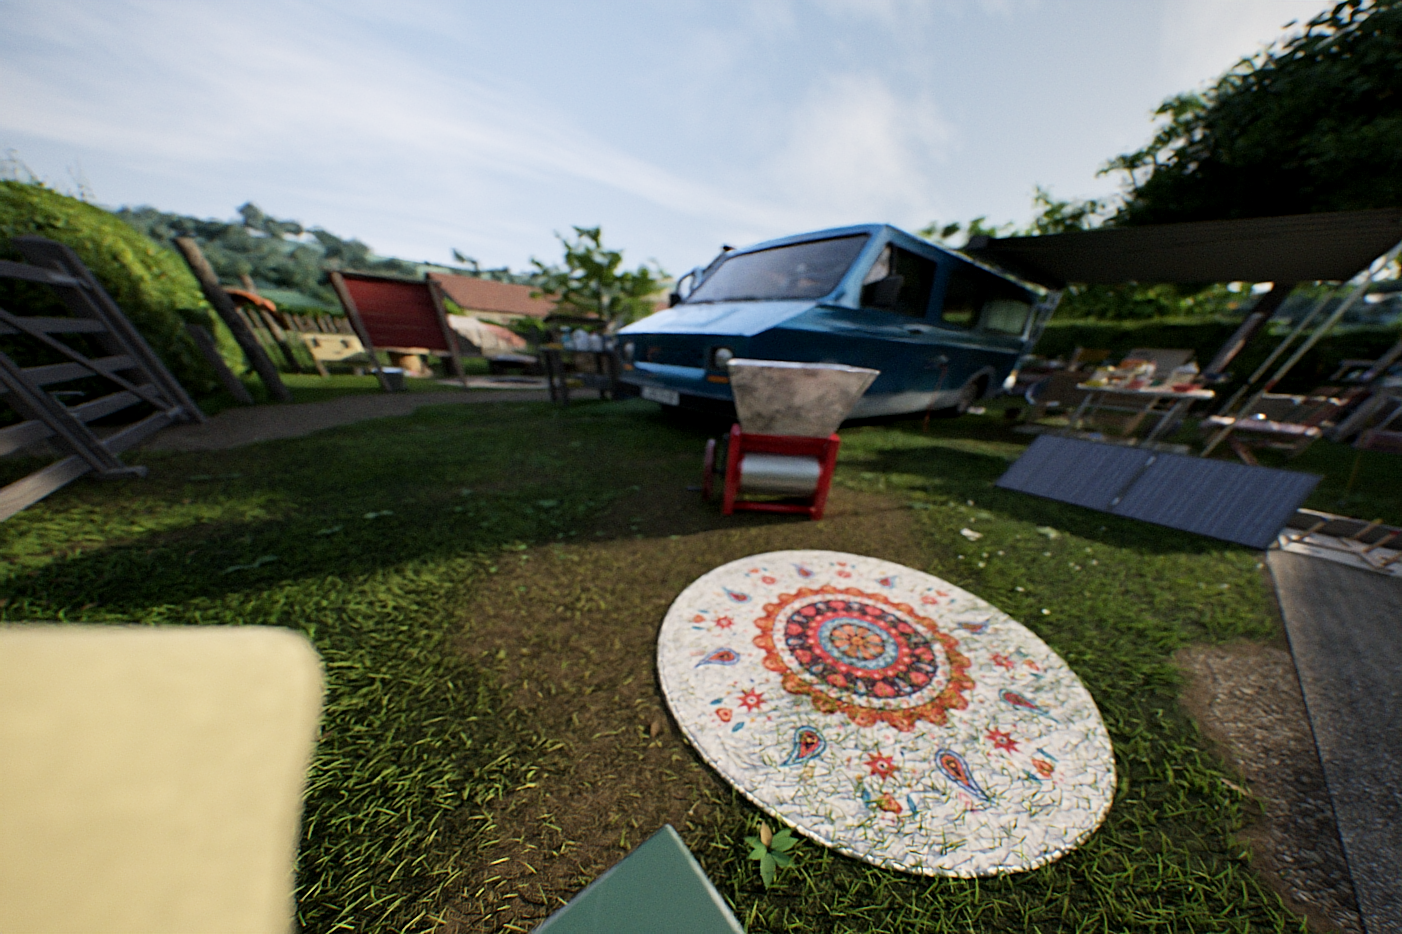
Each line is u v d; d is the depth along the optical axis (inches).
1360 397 207.24
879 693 32.44
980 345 161.90
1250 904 20.59
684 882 6.95
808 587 46.66
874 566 52.12
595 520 61.60
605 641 36.78
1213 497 70.31
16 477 65.76
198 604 38.66
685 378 109.79
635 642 36.86
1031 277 158.16
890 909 19.95
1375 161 149.00
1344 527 69.61
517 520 60.15
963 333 147.84
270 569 44.80
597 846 21.80
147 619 36.31
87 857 2.62
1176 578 52.67
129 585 40.85
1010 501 79.54
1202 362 274.92
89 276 86.18
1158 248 108.57
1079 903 20.56
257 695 3.74
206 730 3.30
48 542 46.55
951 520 69.21
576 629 38.10
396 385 181.17
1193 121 222.45
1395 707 34.05
